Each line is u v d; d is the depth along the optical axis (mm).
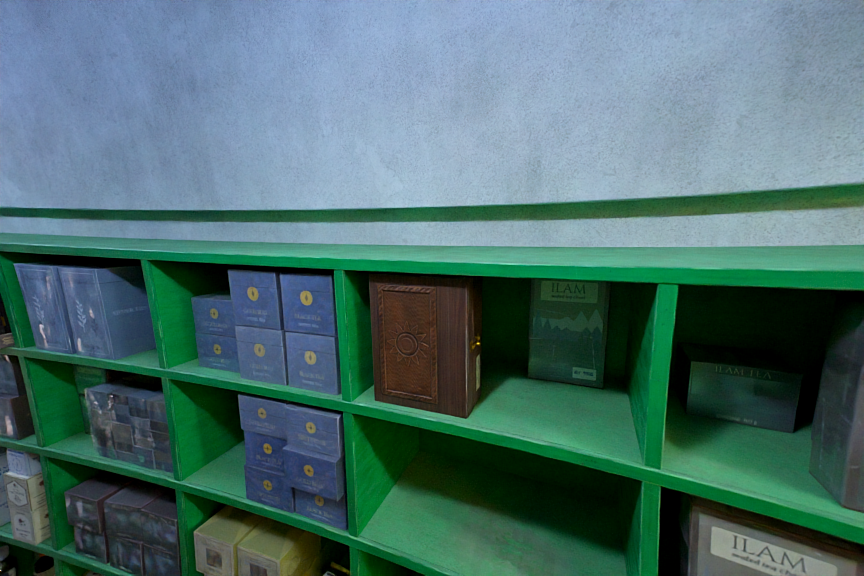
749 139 565
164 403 844
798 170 554
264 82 855
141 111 1009
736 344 640
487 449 852
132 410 891
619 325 698
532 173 676
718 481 454
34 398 995
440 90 711
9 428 1066
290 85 831
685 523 507
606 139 625
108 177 1106
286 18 804
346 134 803
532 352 704
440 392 583
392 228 859
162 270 781
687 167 594
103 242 967
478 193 719
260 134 887
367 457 696
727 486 447
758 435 547
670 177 604
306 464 679
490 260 520
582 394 653
